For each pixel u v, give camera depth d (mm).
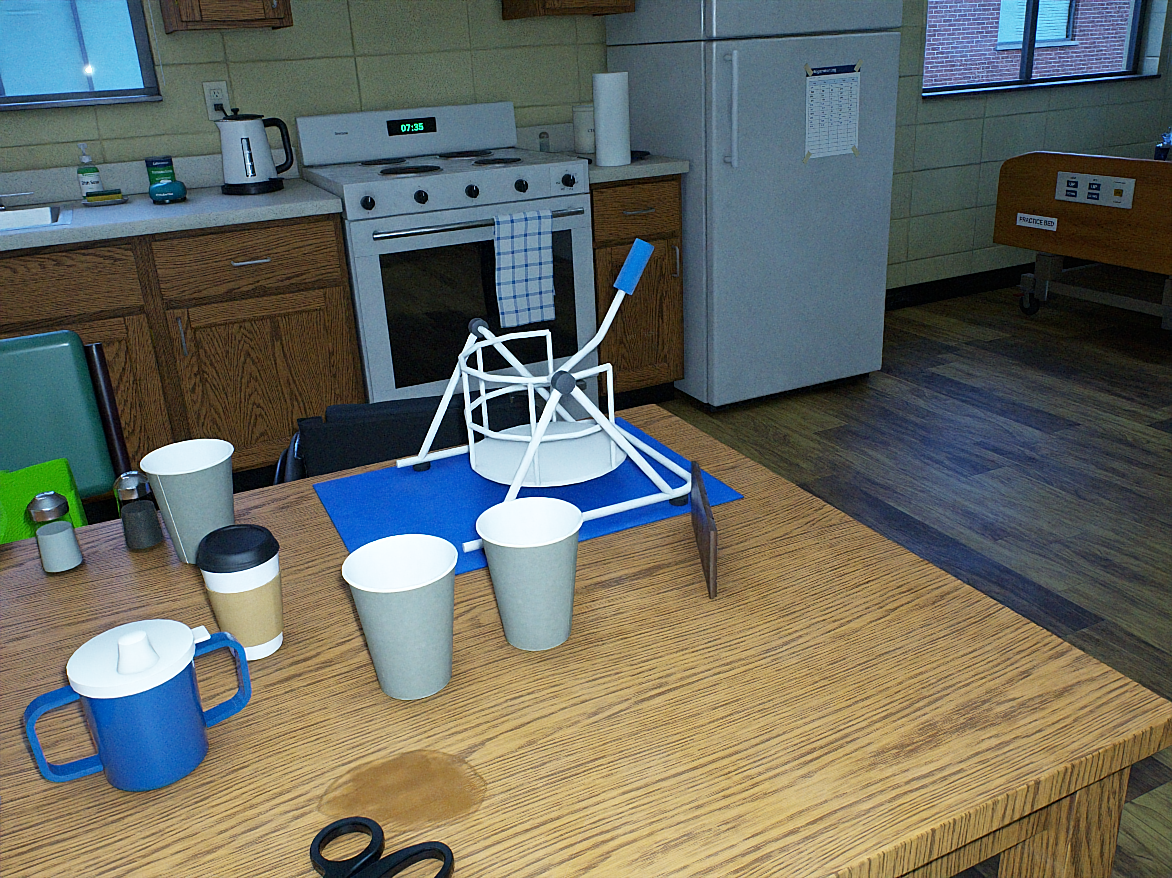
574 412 3273
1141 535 2478
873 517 2645
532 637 831
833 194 3325
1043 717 724
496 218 2876
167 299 2659
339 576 977
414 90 3368
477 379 3073
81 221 2575
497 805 668
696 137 3150
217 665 842
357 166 3173
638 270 1222
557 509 861
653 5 3226
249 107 3161
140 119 3039
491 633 867
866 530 1010
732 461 1193
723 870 606
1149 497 2672
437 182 2836
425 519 1082
